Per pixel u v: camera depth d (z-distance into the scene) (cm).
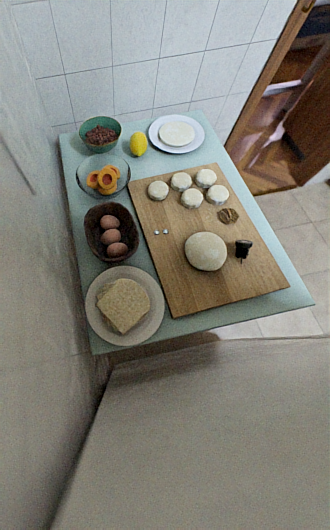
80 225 60.5
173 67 67.8
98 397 57.2
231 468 14.0
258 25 62.5
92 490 15.0
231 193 60.8
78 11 52.4
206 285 50.6
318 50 219.7
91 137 69.5
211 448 16.7
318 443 14.5
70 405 31.0
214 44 64.5
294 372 30.8
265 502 10.9
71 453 27.2
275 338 71.4
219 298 49.3
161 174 64.7
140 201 61.0
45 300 29.5
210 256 48.1
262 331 116.0
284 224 141.4
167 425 22.8
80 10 52.3
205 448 16.9
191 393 32.0
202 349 87.3
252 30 63.3
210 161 68.0
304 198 148.9
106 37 57.9
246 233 55.6
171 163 68.3
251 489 11.9
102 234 58.4
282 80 202.4
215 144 70.9
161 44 61.8
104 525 11.8
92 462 18.7
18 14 50.8
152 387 41.4
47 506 18.5
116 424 26.4
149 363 81.0
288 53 219.7
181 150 68.3
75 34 56.1
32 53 57.7
